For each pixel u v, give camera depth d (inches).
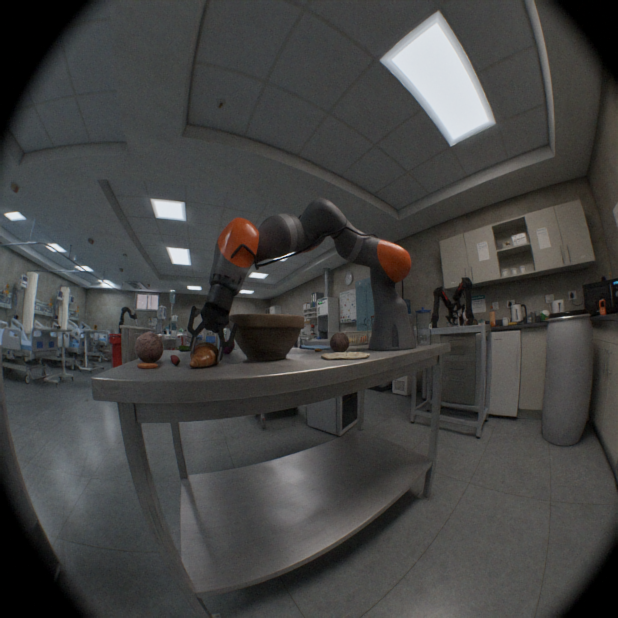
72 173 30.99
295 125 58.17
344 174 84.93
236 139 58.26
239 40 26.28
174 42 17.71
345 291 189.49
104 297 200.17
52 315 93.58
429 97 42.18
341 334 34.11
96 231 74.68
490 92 31.40
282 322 23.22
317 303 207.39
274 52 31.86
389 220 113.08
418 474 32.54
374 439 50.21
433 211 98.68
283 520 23.92
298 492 30.97
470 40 19.53
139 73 19.73
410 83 39.24
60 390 50.84
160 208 88.09
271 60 34.07
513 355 58.18
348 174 84.86
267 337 23.07
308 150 70.45
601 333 21.68
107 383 8.53
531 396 49.70
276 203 95.73
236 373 15.95
